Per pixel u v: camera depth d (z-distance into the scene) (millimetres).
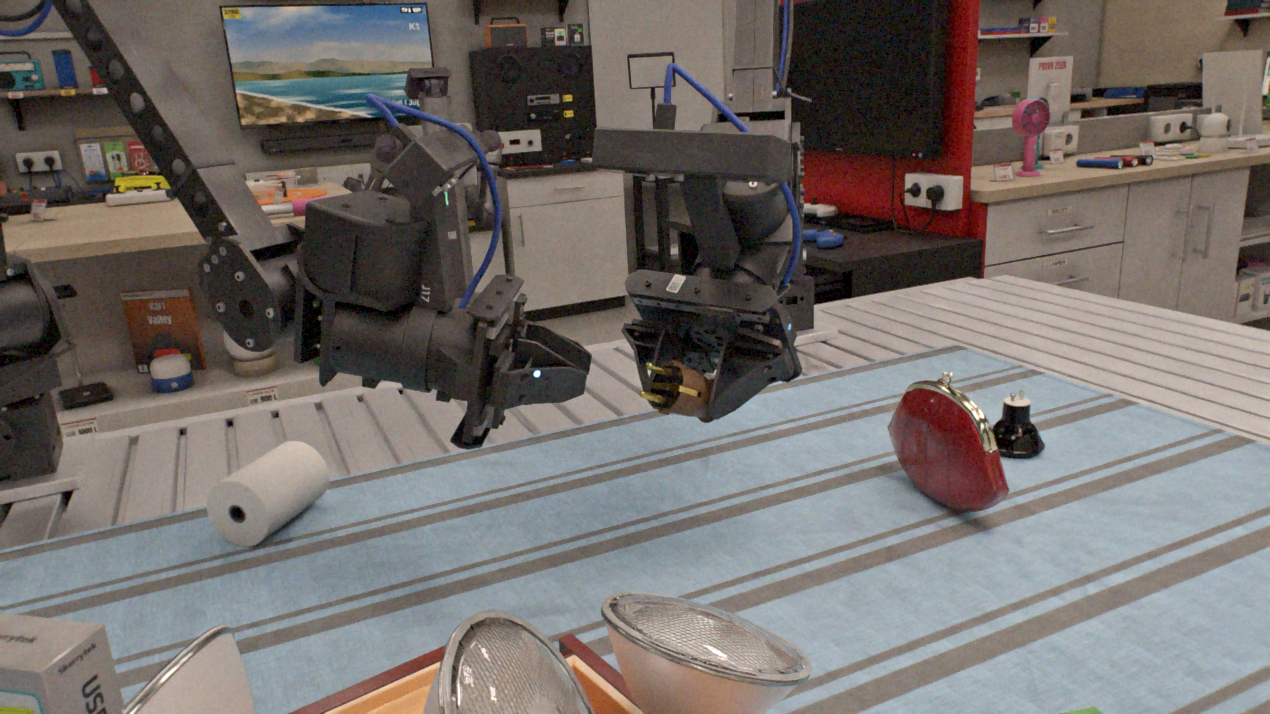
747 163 530
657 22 5198
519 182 4535
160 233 1566
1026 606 569
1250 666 502
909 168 2435
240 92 4269
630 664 370
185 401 1650
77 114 4098
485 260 628
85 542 720
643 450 839
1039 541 644
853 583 604
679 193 5530
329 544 696
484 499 757
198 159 617
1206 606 559
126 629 597
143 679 544
